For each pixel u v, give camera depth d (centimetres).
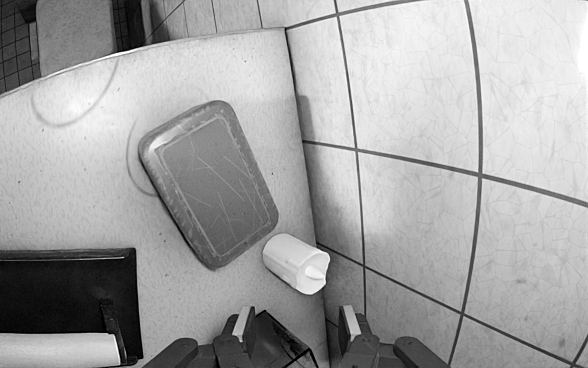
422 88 19.0
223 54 24.8
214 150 22.1
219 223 23.6
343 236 31.5
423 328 25.7
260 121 28.2
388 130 22.7
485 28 13.6
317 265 28.9
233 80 25.9
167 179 20.9
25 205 18.8
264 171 29.6
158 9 55.0
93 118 20.6
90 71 19.5
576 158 11.6
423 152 20.8
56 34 51.0
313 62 26.5
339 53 23.8
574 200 12.3
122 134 22.1
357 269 31.2
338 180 29.4
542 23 10.4
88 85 19.7
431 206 21.7
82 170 21.0
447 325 23.2
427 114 19.4
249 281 31.5
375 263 28.7
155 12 57.0
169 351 13.1
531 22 11.0
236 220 24.3
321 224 33.9
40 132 18.5
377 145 24.1
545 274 14.8
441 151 19.5
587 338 12.0
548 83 11.7
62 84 18.5
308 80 28.0
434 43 16.9
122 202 23.3
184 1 43.7
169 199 21.3
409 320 27.0
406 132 21.4
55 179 19.9
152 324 26.7
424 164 21.1
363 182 26.8
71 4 50.6
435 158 20.1
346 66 23.7
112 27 58.3
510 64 13.3
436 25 16.2
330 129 27.9
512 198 16.0
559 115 11.8
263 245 31.4
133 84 21.6
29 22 64.3
